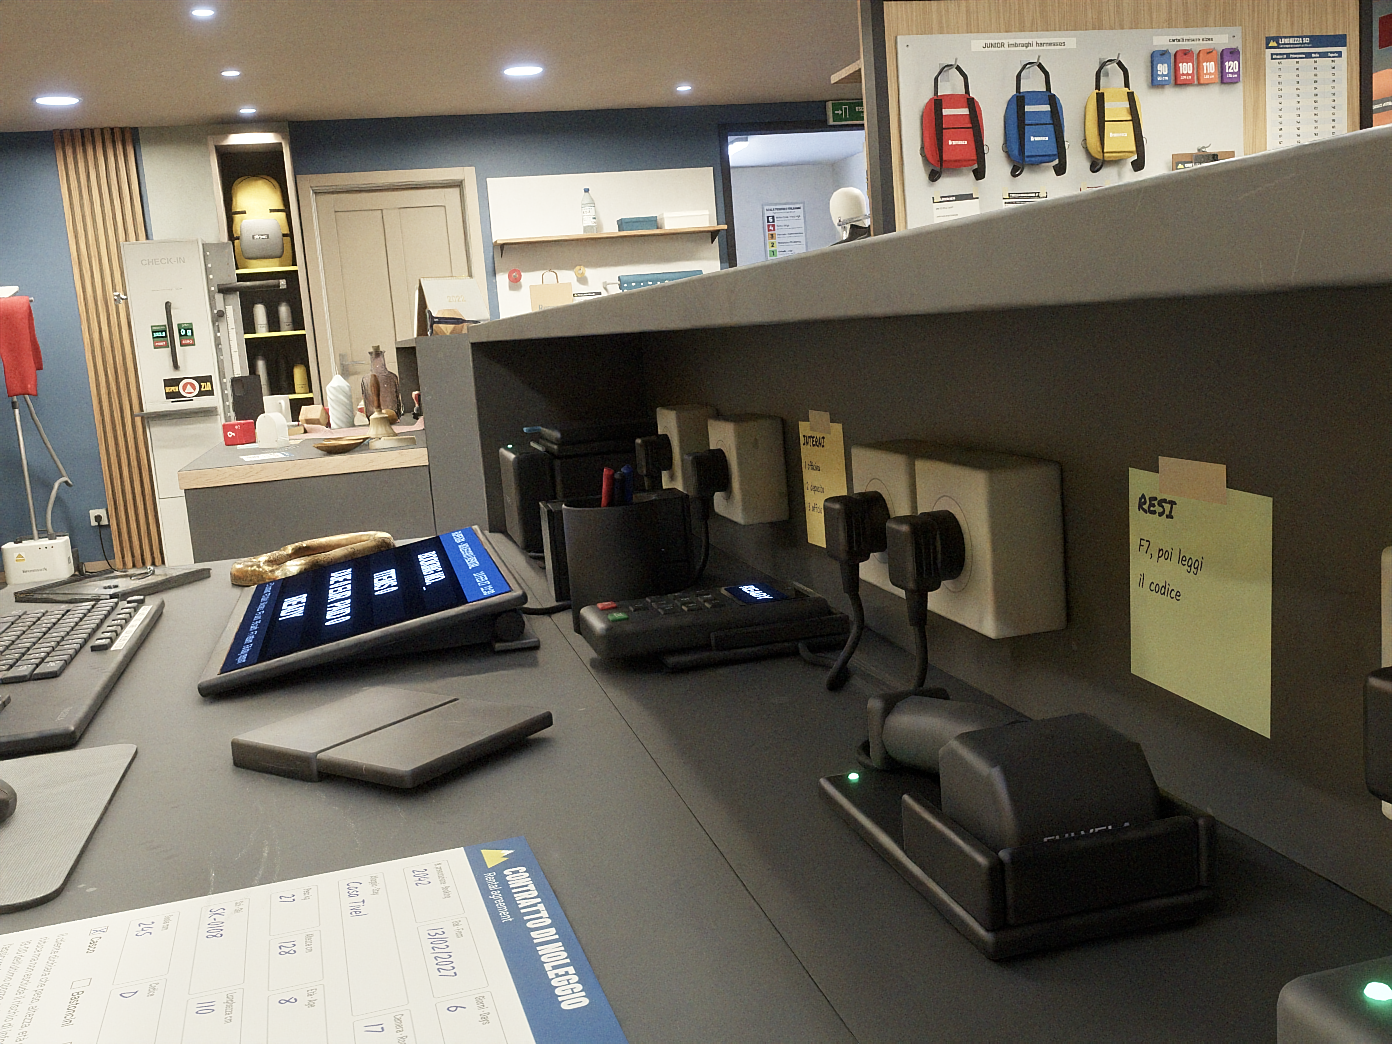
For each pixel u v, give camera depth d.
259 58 5.630
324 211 7.404
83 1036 0.441
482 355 1.502
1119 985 0.424
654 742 0.710
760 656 0.856
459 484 2.920
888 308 0.317
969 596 0.659
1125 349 0.575
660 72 6.649
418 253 7.574
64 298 7.027
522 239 7.358
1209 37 4.003
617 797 0.631
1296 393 0.473
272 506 2.826
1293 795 0.499
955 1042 0.399
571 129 7.586
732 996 0.437
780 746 0.687
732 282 0.444
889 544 0.673
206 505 2.792
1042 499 0.637
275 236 6.976
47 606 1.274
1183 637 0.556
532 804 0.631
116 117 6.695
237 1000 0.458
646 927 0.492
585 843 0.577
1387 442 0.433
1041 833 0.448
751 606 0.863
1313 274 0.176
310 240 7.290
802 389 1.001
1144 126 3.985
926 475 0.693
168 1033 0.439
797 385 1.012
